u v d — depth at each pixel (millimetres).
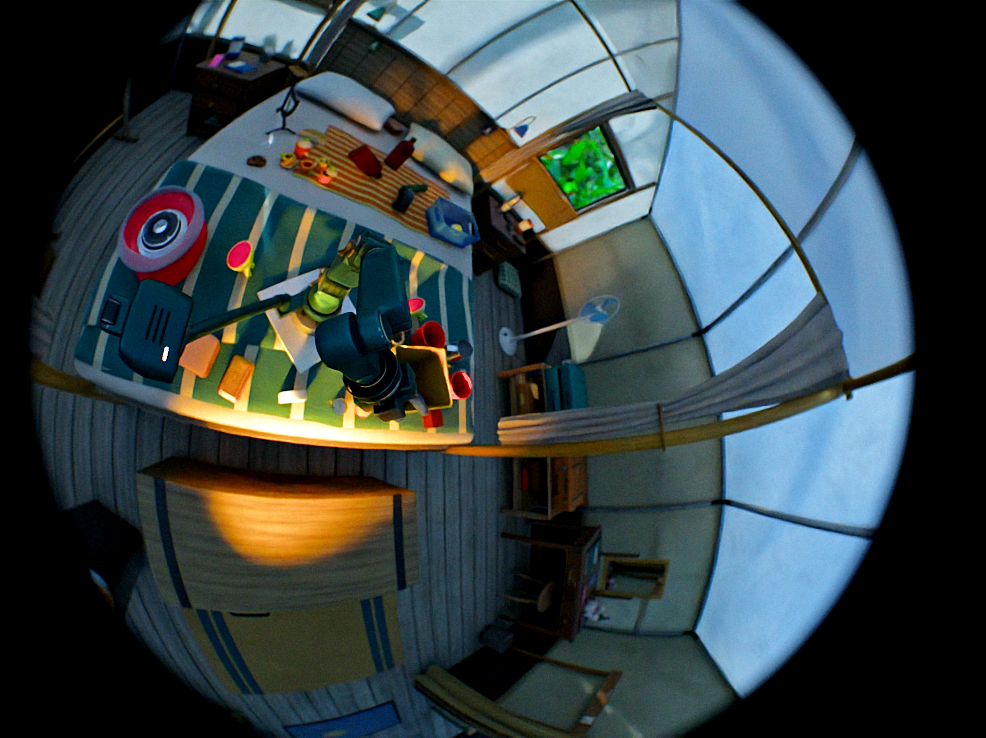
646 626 879
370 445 888
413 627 920
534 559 1932
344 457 1090
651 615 920
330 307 543
